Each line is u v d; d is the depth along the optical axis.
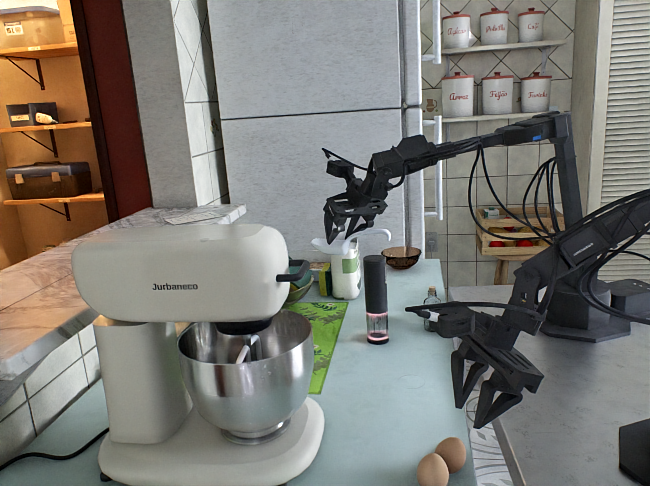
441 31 2.787
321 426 0.842
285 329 0.892
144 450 0.795
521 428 0.807
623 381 0.913
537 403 0.867
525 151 2.881
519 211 2.904
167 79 1.585
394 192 1.756
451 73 2.834
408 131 1.699
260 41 1.694
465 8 2.741
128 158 2.131
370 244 1.815
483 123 2.876
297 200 1.813
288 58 1.694
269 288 0.725
